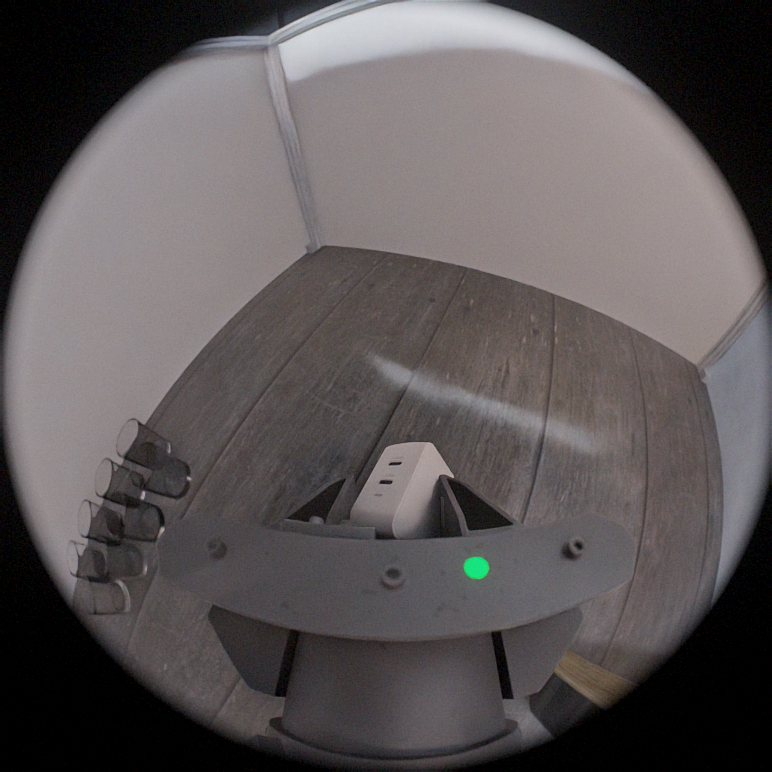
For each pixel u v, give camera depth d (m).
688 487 0.219
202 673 0.131
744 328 0.172
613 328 0.442
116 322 0.284
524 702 0.110
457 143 0.345
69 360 0.201
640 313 0.402
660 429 0.295
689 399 0.311
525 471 0.305
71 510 0.194
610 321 0.455
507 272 0.542
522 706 0.106
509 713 0.102
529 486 0.292
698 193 0.126
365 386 0.406
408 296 0.529
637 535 0.213
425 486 0.100
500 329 0.455
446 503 0.091
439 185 0.442
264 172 0.441
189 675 0.120
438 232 0.544
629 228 0.292
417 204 0.504
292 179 0.525
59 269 0.134
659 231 0.248
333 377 0.421
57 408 0.183
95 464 0.273
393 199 0.516
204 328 0.495
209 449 0.358
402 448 0.118
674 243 0.238
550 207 0.365
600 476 0.279
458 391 0.386
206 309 0.482
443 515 0.094
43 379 0.148
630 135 0.151
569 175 0.291
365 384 0.408
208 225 0.393
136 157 0.166
